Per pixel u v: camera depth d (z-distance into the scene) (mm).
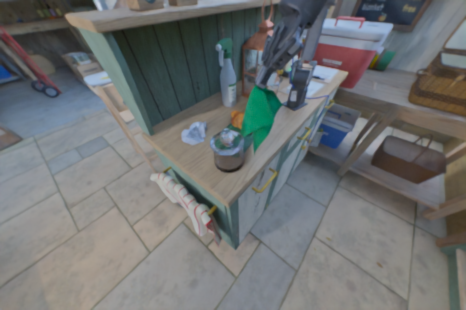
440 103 863
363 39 897
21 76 3189
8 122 2257
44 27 3054
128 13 335
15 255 1130
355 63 967
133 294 975
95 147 1875
